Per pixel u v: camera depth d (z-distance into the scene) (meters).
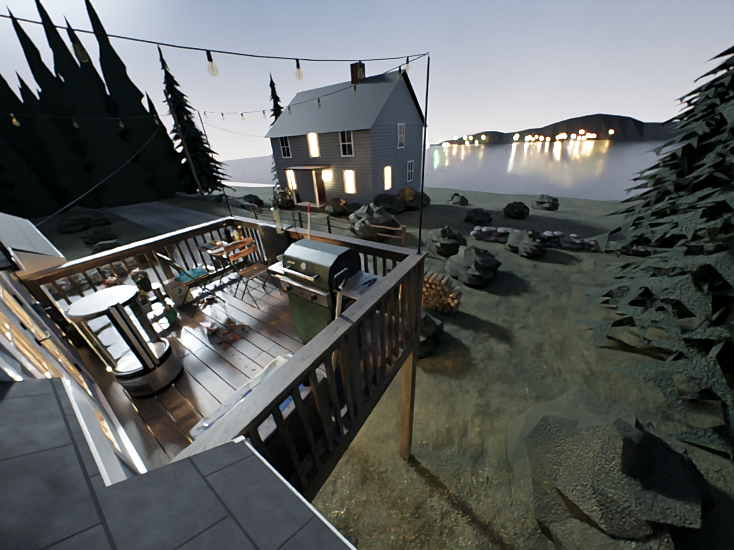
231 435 0.998
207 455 0.810
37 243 3.037
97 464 0.667
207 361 2.620
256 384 1.676
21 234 3.243
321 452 1.697
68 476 0.608
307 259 2.121
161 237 3.362
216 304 3.563
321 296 2.048
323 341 1.436
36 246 2.866
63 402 0.824
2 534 0.467
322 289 2.100
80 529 0.515
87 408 0.929
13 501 0.522
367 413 2.182
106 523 0.541
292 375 1.239
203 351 2.753
